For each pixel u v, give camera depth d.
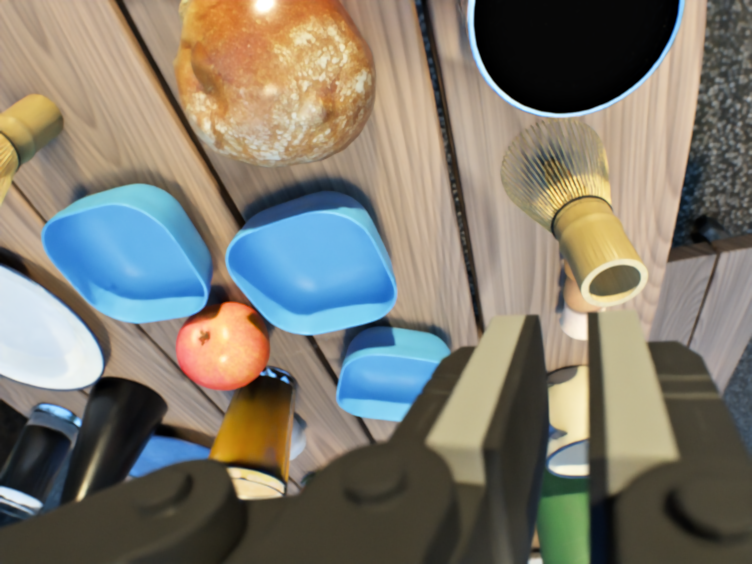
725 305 0.778
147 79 0.235
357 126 0.216
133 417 0.437
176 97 0.243
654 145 0.253
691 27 0.203
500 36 0.167
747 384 1.726
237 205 0.296
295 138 0.200
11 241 0.321
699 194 1.099
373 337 0.349
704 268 0.716
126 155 0.268
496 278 0.334
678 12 0.154
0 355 0.419
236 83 0.179
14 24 0.207
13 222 0.308
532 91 0.182
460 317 0.368
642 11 0.156
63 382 0.436
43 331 0.398
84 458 0.397
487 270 0.329
